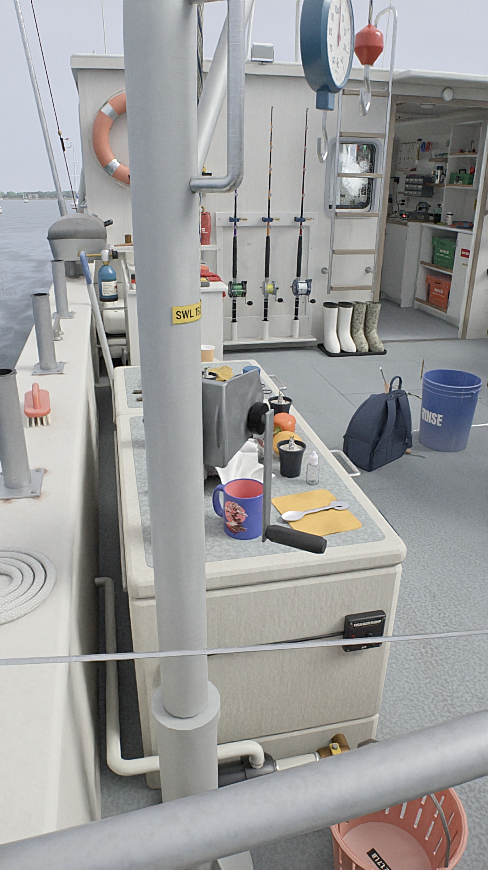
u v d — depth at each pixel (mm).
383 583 1262
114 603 1806
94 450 2623
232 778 1304
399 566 1264
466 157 5715
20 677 699
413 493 2712
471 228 5580
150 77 581
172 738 938
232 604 1197
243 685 1296
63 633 774
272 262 4661
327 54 952
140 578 1136
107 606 1778
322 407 3698
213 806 256
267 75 4111
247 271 4647
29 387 1649
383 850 1247
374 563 1234
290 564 1190
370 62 1210
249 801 257
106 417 3513
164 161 613
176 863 247
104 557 2238
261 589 1198
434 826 1214
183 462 758
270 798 257
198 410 751
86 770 1121
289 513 1342
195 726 932
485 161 4710
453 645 1828
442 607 1992
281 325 4867
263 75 4107
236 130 592
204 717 948
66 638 773
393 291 6634
